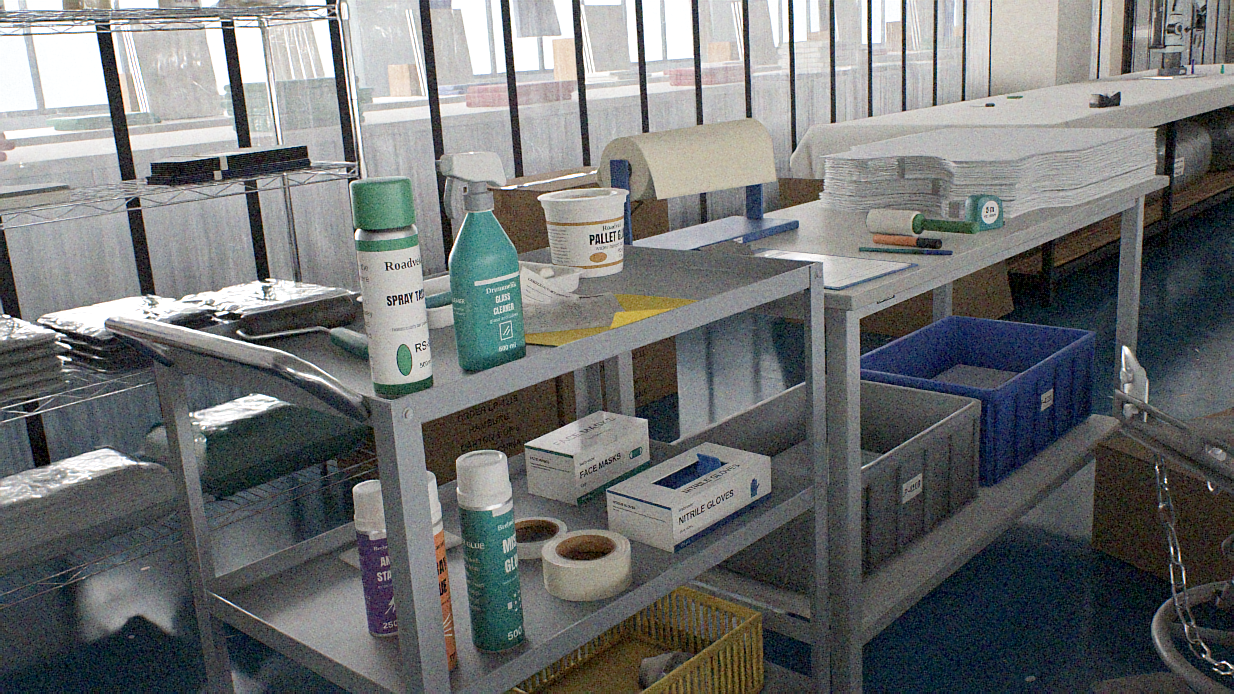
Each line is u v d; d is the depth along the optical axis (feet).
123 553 9.799
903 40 21.272
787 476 5.816
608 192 6.020
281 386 4.056
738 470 5.523
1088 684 6.945
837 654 6.439
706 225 7.748
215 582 5.022
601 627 4.527
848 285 5.843
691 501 5.230
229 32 11.350
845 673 6.432
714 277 5.655
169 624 8.471
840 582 6.308
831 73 19.587
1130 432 4.197
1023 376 8.325
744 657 6.315
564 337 4.630
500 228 4.222
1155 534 8.152
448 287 5.608
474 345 4.194
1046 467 8.577
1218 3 35.438
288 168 9.474
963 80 23.283
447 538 5.431
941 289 10.375
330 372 4.358
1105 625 7.606
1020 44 24.702
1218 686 3.927
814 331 5.418
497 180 4.197
